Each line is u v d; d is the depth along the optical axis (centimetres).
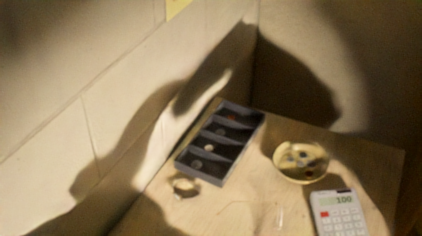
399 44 109.5
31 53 48.3
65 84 55.0
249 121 99.6
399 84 114.2
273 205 77.0
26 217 52.2
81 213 64.5
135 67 70.5
